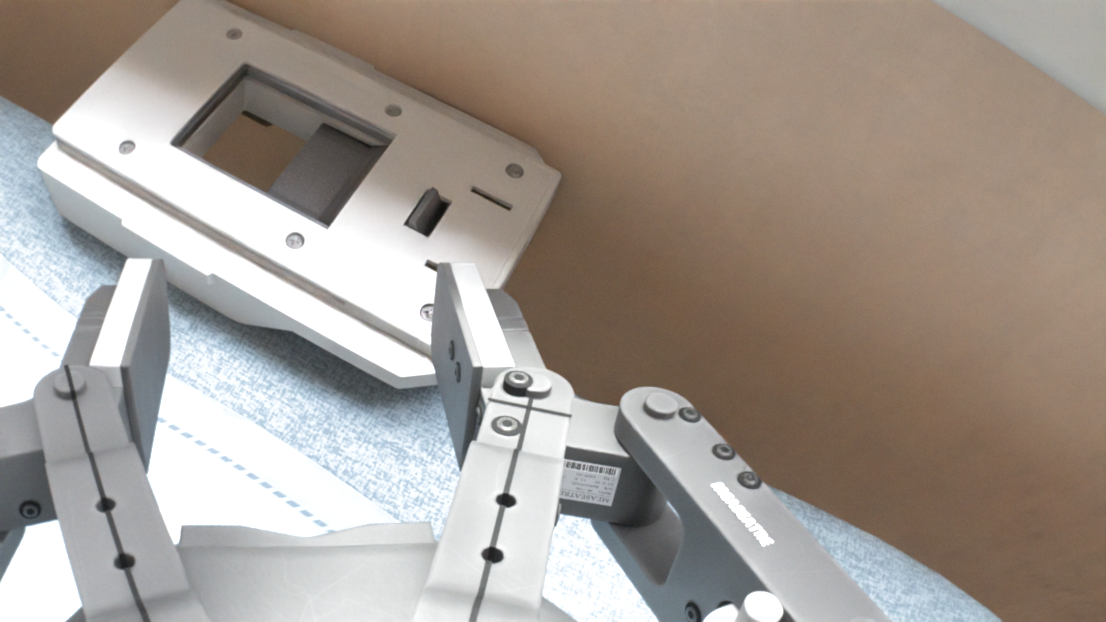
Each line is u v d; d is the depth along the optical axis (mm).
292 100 219
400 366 190
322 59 221
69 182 189
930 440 264
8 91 340
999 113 161
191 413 191
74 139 189
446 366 149
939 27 153
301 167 210
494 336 135
